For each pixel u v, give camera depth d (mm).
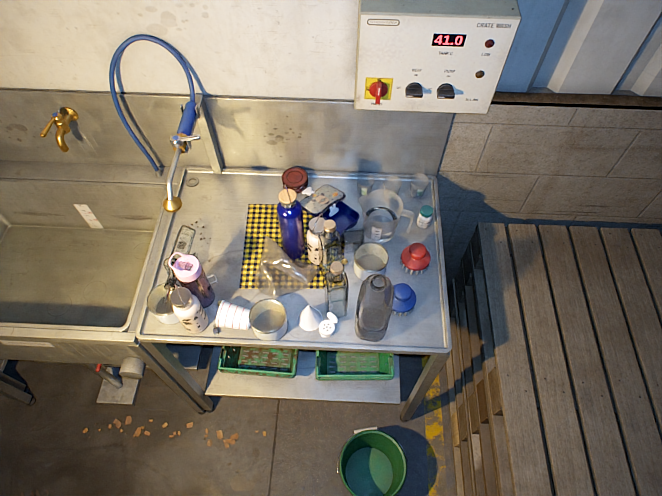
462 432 1857
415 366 2202
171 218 1549
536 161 1591
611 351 1496
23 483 1935
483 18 1048
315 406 2104
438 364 1409
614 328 1537
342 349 1325
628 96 1417
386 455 1984
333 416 2081
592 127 1454
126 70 1355
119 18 1218
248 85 1379
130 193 1677
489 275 1640
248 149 1590
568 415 1391
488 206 1810
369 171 1655
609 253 1689
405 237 1532
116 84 1399
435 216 1573
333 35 1231
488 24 1058
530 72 1369
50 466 1970
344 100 1411
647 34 1256
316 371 1805
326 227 1237
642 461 1326
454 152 1573
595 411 1398
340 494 1919
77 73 1371
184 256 1258
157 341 1340
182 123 1288
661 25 1260
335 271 1171
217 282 1440
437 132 1485
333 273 1179
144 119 1497
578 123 1443
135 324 1365
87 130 1550
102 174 1664
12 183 1660
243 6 1175
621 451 1340
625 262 1669
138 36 1247
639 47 1289
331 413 2088
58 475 1953
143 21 1222
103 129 1542
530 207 1804
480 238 1723
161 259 1478
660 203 1747
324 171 1657
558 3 1194
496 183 1696
